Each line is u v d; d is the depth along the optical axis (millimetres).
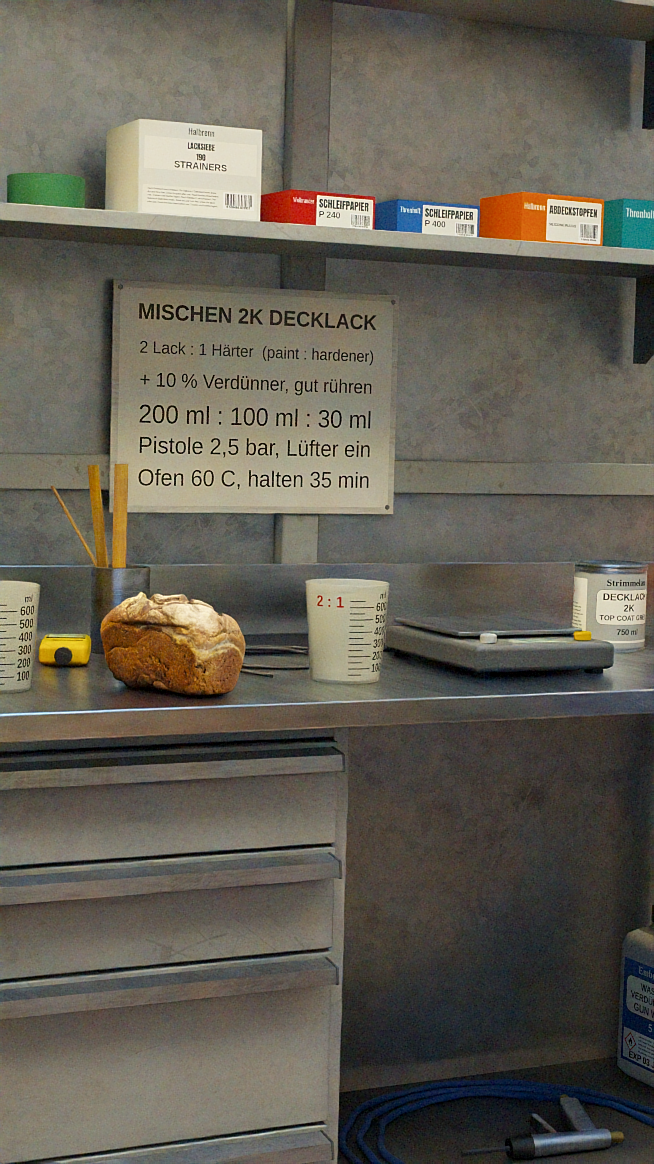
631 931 3049
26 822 2084
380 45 2905
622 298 3116
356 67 2891
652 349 3065
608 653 2477
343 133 2892
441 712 2235
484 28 2974
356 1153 2694
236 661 2191
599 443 3121
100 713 2064
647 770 3213
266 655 2580
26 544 2744
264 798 2198
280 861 2196
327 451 2892
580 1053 3205
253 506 2851
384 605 2330
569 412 3093
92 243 2747
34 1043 2109
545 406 3074
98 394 2769
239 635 2194
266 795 2199
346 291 2915
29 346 2722
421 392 2981
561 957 3174
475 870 3092
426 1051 3083
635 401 3143
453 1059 3105
